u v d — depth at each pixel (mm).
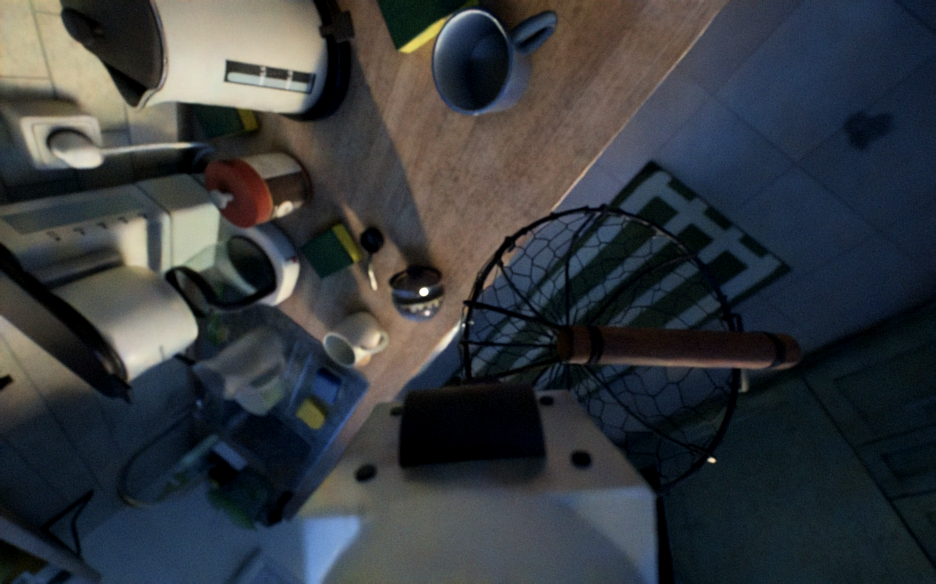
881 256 1008
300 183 533
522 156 410
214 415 1290
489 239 482
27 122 395
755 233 1099
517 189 432
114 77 321
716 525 1064
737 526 1013
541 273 1461
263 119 530
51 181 483
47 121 409
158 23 269
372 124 464
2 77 383
